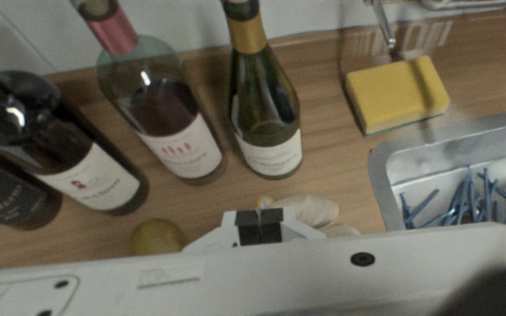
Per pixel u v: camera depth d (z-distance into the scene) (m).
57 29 0.420
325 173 0.570
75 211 0.482
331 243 0.134
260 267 0.119
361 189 0.575
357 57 0.635
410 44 0.650
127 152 0.518
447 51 0.685
